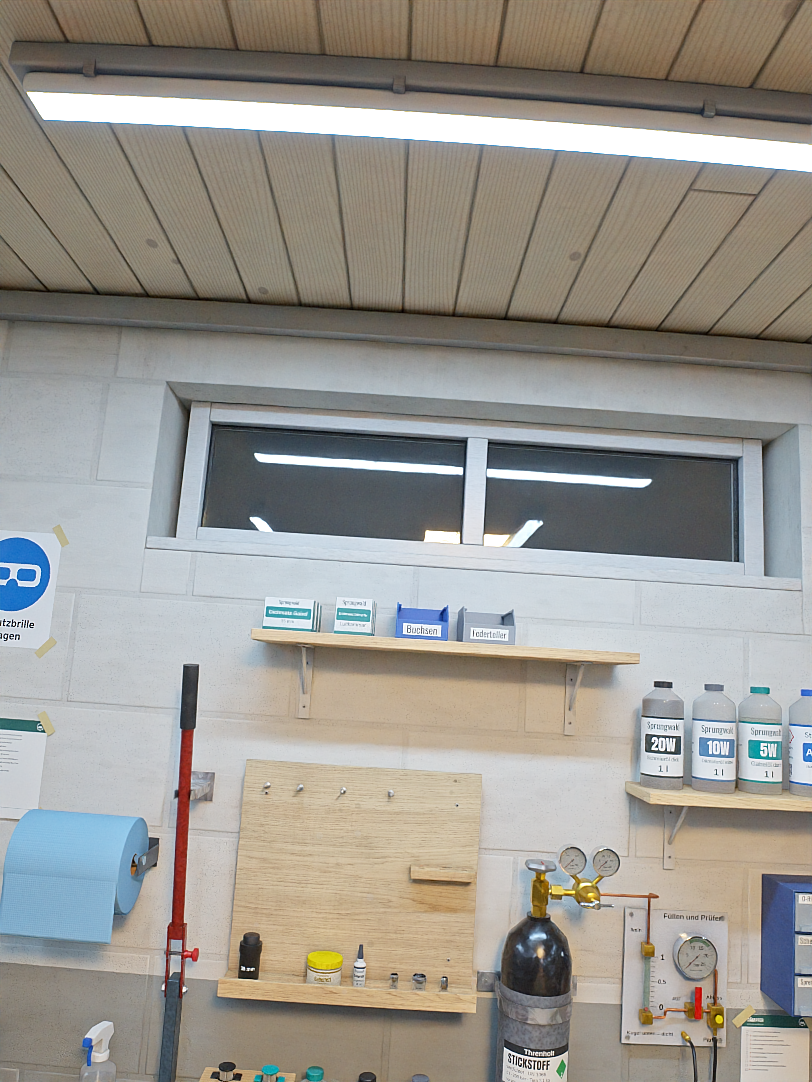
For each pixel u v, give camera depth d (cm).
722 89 105.8
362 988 146.7
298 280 170.2
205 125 111.0
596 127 106.4
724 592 174.1
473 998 146.7
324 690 169.1
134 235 155.5
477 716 168.7
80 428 178.1
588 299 170.1
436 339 179.1
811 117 105.7
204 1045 156.5
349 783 162.0
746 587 174.6
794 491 181.3
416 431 192.2
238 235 153.5
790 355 179.7
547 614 172.6
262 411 192.4
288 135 123.2
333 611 172.1
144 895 161.3
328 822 160.6
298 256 160.1
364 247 155.2
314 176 133.4
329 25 100.9
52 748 166.0
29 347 181.2
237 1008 157.9
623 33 99.0
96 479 176.2
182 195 141.0
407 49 104.3
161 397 179.6
